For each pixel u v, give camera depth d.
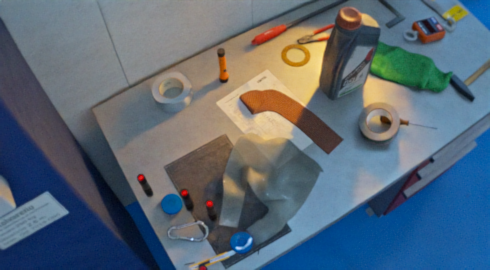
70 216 1.030
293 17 1.647
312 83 1.505
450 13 1.636
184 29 1.508
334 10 1.663
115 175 1.990
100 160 1.835
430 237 2.149
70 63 1.333
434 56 1.556
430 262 2.088
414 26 1.584
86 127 1.620
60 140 1.116
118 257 1.385
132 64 1.502
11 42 1.000
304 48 1.574
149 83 1.523
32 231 0.982
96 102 1.547
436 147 1.383
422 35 1.558
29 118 0.816
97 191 1.363
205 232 1.262
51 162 0.843
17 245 0.991
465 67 1.533
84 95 1.483
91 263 1.310
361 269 2.092
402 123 1.399
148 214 1.306
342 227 2.196
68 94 1.433
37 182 0.855
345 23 1.169
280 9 1.700
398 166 1.356
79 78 1.407
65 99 1.443
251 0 1.576
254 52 1.572
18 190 0.836
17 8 1.055
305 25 1.628
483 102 1.460
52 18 1.157
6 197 0.733
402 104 1.461
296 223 1.283
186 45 1.580
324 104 1.466
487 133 2.418
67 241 1.118
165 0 1.354
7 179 0.790
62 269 1.233
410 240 2.148
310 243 2.164
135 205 2.276
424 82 1.454
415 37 1.564
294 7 1.736
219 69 1.541
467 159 2.345
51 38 1.210
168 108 1.442
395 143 1.394
